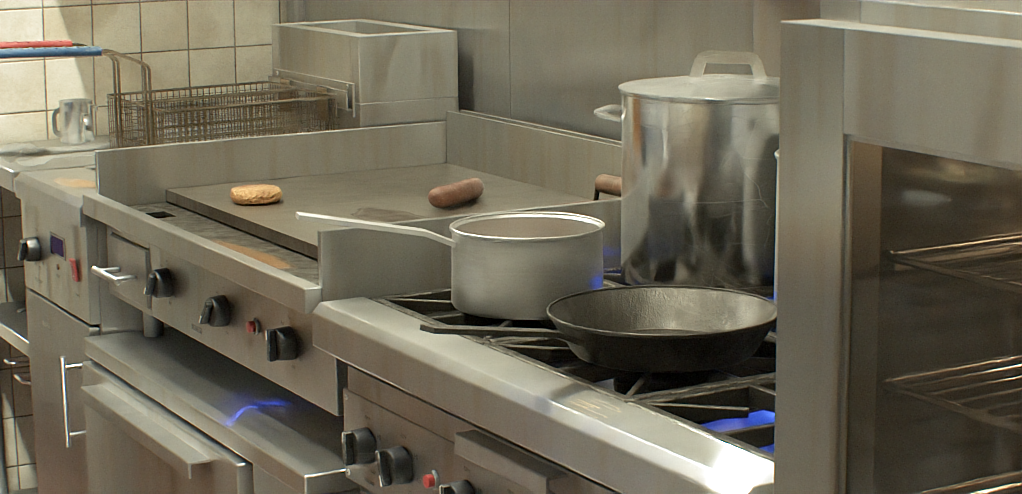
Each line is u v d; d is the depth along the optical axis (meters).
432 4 3.798
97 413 3.312
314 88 3.708
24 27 4.114
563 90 3.414
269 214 3.125
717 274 2.513
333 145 3.534
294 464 2.633
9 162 3.826
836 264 1.627
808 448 1.684
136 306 3.260
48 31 4.141
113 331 3.416
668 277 2.541
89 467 3.387
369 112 3.596
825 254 1.638
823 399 1.660
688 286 2.359
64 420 3.439
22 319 3.998
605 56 3.287
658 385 2.210
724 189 2.493
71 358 3.508
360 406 2.527
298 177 3.503
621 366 2.159
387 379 2.356
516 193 3.301
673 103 2.498
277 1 4.389
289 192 3.339
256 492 2.764
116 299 3.410
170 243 2.966
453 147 3.624
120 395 3.191
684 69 3.094
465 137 3.581
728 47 2.987
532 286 2.406
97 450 3.335
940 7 1.550
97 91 4.216
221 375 3.106
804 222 1.659
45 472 3.743
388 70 3.601
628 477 1.911
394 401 2.434
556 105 3.439
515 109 3.563
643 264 2.570
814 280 1.655
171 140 3.634
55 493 3.698
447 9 3.748
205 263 2.845
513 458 2.144
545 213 2.576
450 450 2.321
